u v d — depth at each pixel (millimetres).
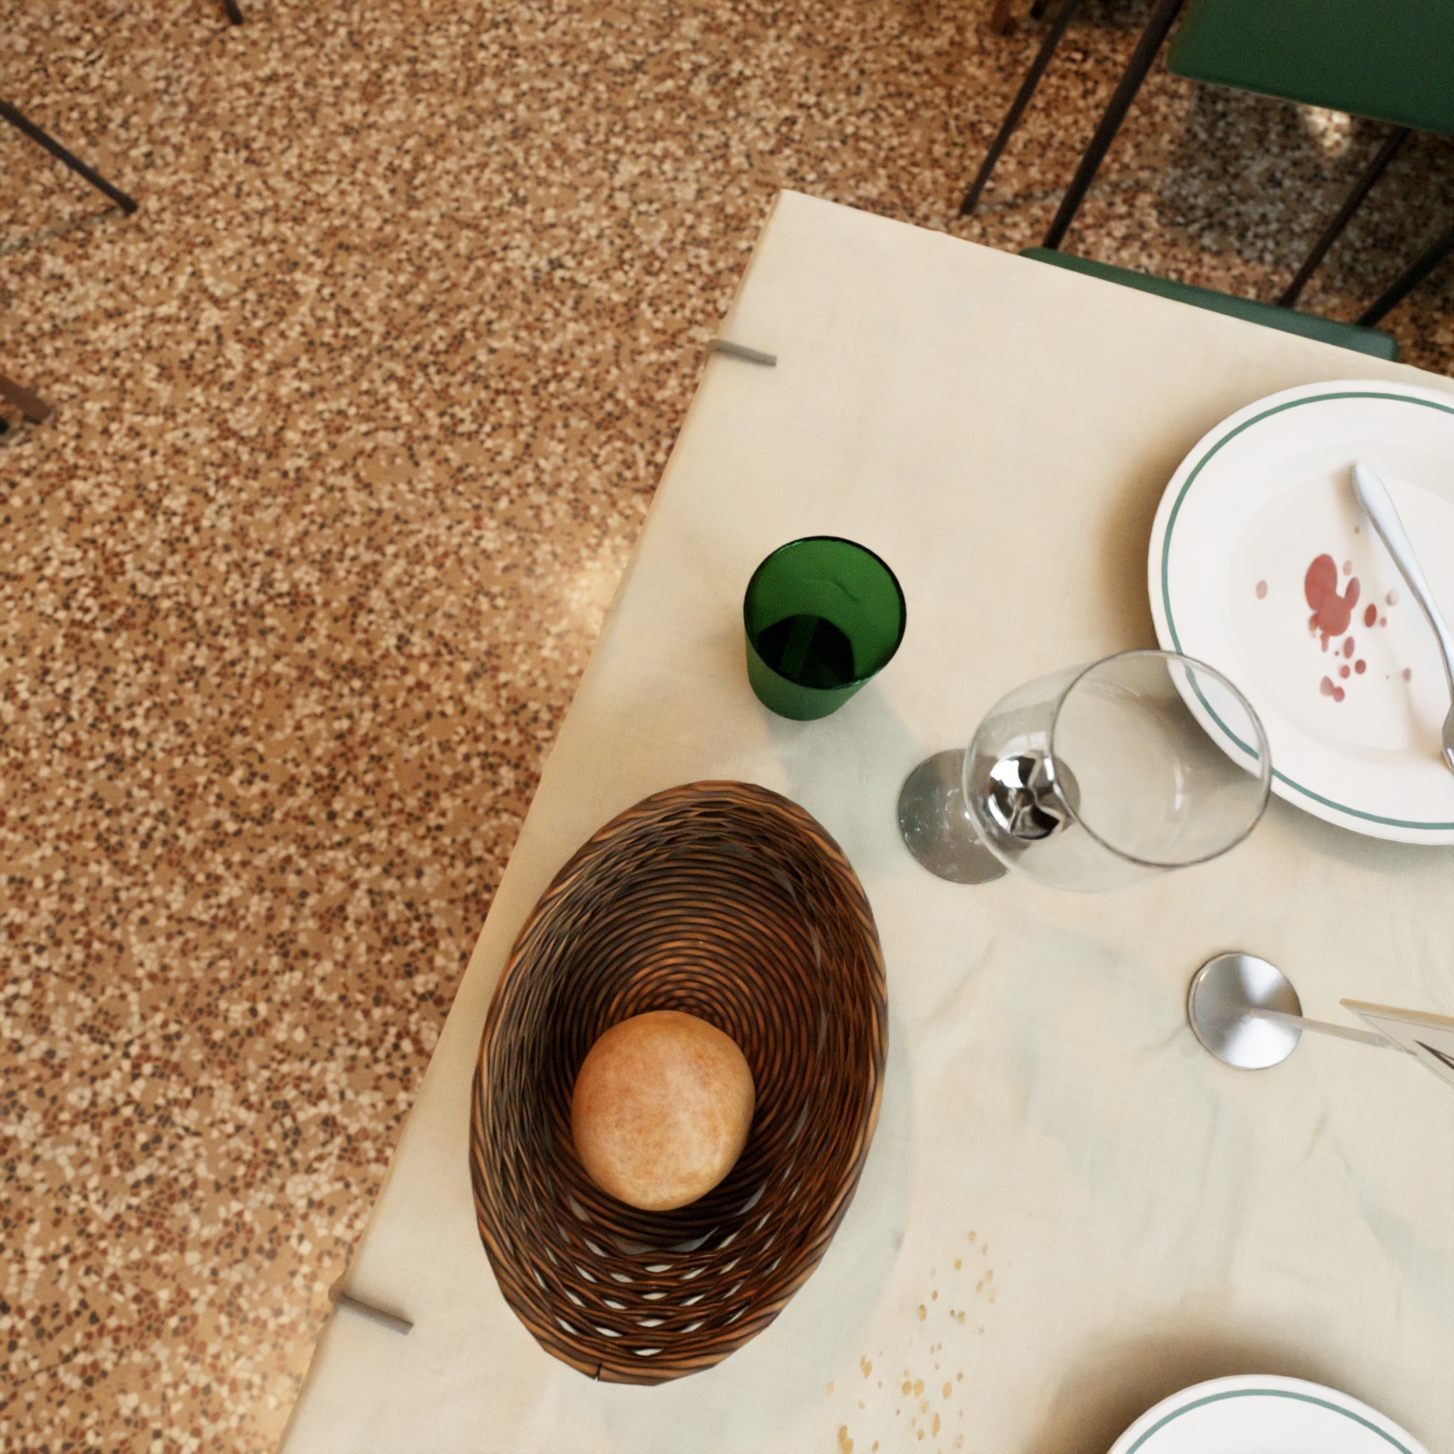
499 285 1399
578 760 466
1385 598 473
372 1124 1125
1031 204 1423
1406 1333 403
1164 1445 379
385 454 1335
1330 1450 379
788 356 518
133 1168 1116
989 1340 404
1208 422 506
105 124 1476
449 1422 399
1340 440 482
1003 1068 430
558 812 460
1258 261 1395
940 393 512
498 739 1235
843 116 1465
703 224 1420
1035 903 447
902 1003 437
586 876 403
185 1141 1123
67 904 1190
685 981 437
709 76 1486
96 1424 1055
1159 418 507
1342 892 447
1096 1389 399
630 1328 367
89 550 1305
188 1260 1092
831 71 1486
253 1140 1122
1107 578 486
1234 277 1389
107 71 1500
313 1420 400
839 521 494
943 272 530
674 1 1522
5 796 1224
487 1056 371
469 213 1430
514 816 1211
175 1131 1125
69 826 1214
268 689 1255
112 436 1347
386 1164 1114
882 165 1443
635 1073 380
